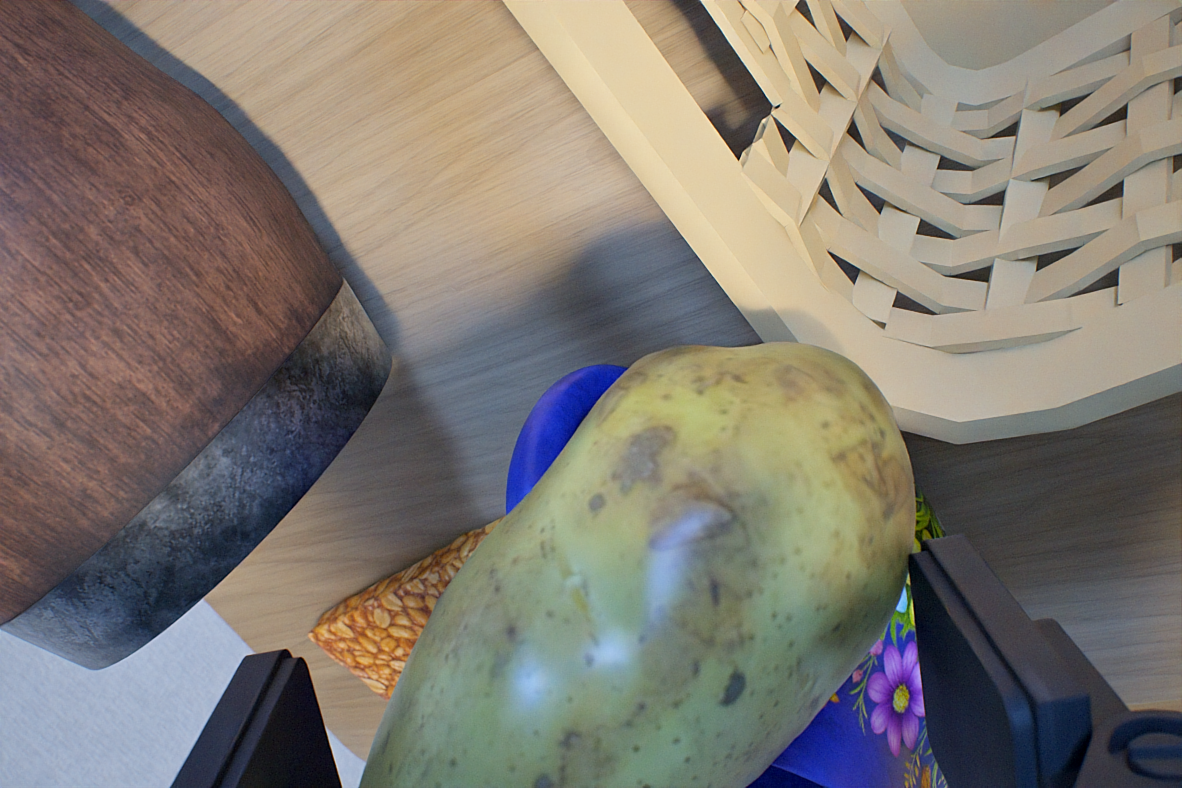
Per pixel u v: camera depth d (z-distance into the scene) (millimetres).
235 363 238
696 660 125
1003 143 222
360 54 281
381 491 382
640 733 124
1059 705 107
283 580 430
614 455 134
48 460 221
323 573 420
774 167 184
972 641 121
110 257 222
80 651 253
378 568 409
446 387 343
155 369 227
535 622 126
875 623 140
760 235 176
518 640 125
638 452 133
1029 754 110
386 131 293
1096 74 216
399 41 276
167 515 234
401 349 339
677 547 126
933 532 271
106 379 221
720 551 126
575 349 320
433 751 125
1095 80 214
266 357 244
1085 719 107
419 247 313
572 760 122
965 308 192
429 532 388
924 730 235
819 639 132
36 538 229
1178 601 315
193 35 291
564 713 123
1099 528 307
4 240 212
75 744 626
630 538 128
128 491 229
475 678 125
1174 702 743
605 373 262
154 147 236
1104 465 294
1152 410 280
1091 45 222
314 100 293
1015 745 109
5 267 212
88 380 220
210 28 289
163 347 227
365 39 278
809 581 129
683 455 132
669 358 146
